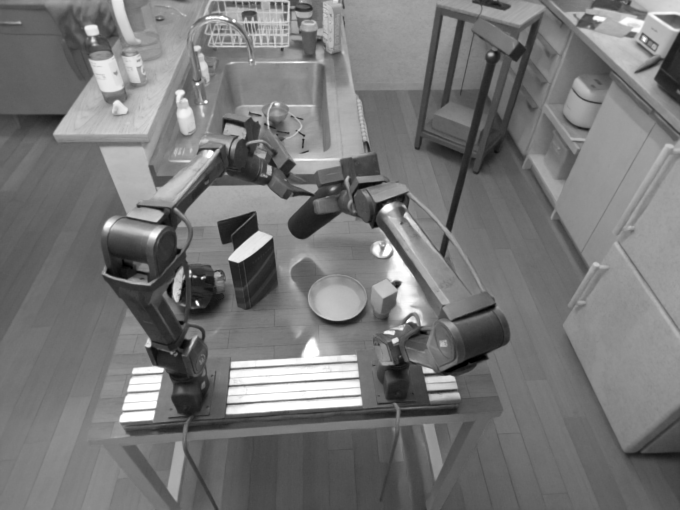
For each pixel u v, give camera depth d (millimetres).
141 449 1670
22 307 2097
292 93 2058
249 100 2068
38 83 2857
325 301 1176
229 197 1469
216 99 1733
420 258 678
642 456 1694
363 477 1618
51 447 1671
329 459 1657
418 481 1613
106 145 1315
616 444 1721
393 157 2988
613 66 1967
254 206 1501
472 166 2936
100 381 1851
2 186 2691
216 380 971
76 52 2738
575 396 1850
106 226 654
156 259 650
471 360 697
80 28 2623
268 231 1359
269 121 1996
